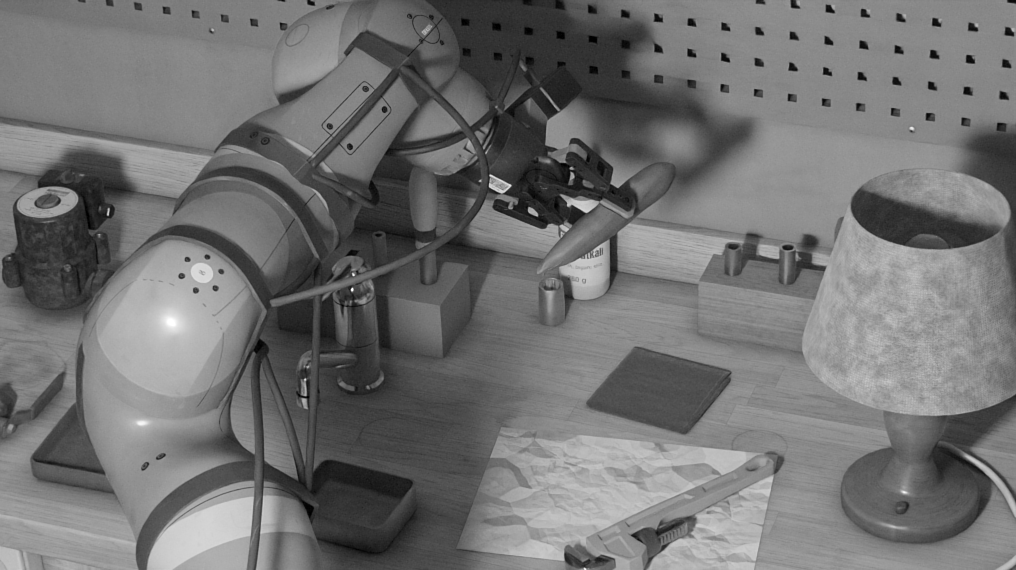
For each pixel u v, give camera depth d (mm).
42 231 2787
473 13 2769
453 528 2499
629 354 2743
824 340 2356
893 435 2442
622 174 2841
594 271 2826
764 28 2650
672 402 2663
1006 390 2325
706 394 2673
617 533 2447
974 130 2627
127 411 2010
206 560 1890
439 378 2723
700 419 2642
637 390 2684
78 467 2602
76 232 2808
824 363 2358
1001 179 2673
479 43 2787
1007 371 2321
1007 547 2444
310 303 2556
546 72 2777
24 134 3102
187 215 2023
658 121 2786
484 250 2945
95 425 2036
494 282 2885
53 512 2543
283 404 2037
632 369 2718
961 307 2277
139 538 1940
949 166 2686
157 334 1957
